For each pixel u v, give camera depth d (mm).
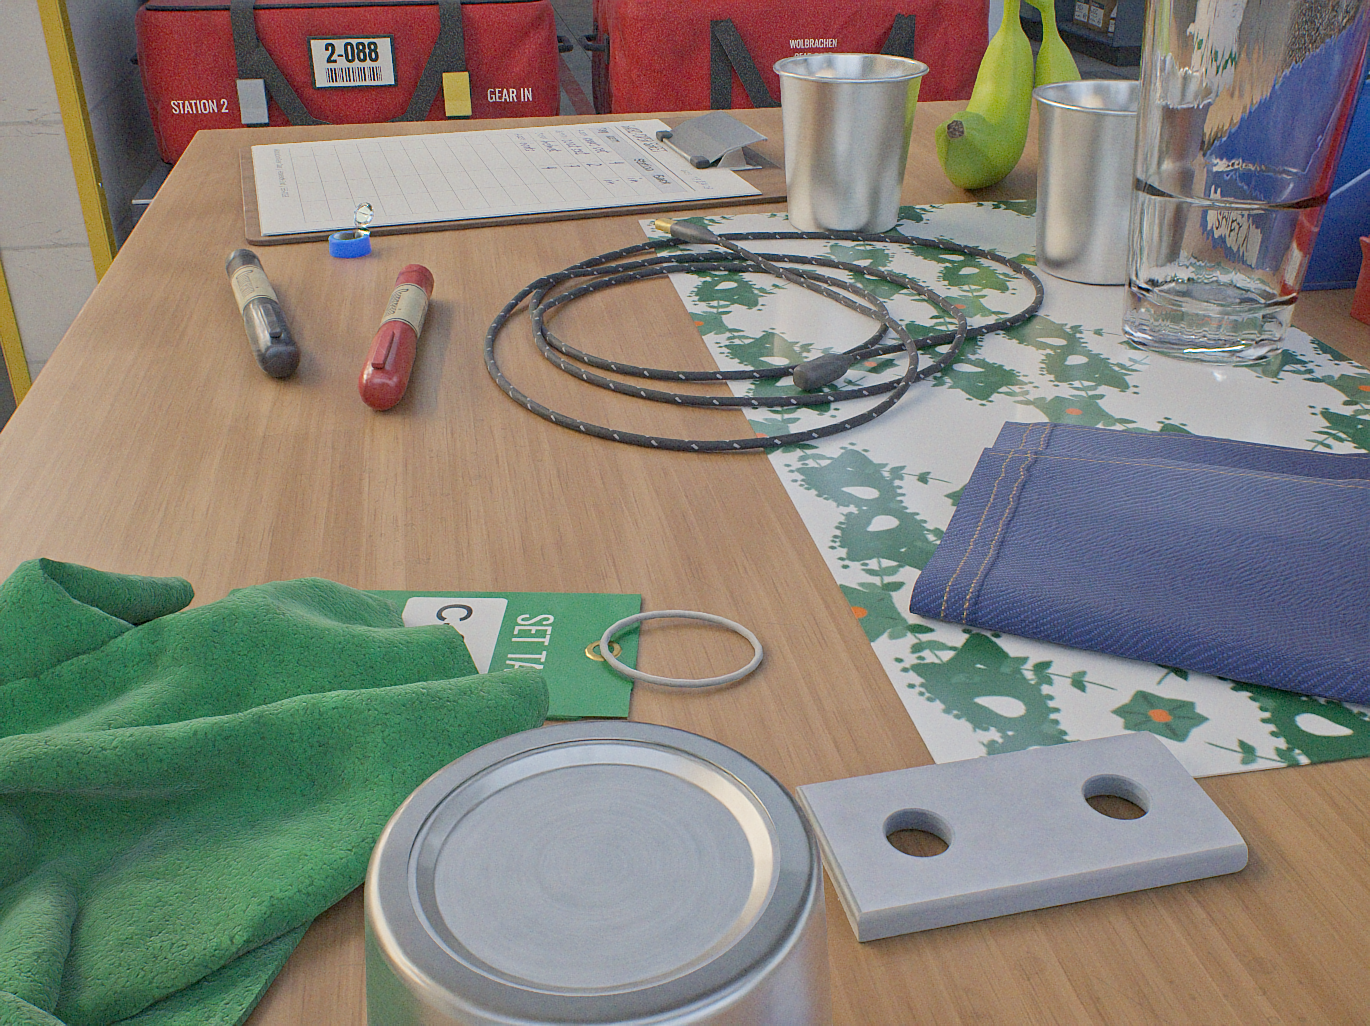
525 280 647
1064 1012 255
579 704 340
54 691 312
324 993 259
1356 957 267
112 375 540
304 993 259
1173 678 350
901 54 2449
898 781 304
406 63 2306
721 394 521
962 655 360
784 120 699
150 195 2343
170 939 260
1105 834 289
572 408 510
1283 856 292
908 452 472
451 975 154
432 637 343
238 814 294
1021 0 6753
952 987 260
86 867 285
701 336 578
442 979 154
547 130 922
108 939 260
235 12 2219
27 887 274
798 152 694
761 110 1005
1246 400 513
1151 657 351
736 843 177
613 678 350
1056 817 293
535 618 376
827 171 688
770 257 668
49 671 312
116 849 289
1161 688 346
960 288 632
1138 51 6096
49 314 2310
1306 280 627
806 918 163
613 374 540
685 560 407
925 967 264
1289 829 300
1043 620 360
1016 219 737
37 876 277
